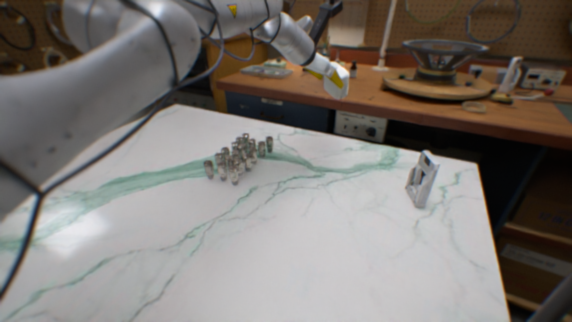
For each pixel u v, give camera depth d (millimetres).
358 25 1508
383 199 714
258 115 1305
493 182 1211
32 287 500
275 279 513
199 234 610
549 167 1126
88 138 221
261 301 476
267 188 756
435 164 623
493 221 1084
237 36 1489
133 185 769
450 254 562
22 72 1333
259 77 1339
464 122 878
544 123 851
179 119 1180
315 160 884
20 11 1275
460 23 1299
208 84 1535
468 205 693
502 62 1280
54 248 577
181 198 719
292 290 494
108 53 213
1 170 169
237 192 740
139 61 233
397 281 509
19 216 661
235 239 597
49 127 187
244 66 1628
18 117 173
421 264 541
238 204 698
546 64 1180
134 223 640
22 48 1281
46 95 184
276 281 509
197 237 603
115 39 219
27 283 507
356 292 490
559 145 791
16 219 652
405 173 818
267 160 884
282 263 544
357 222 642
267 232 615
